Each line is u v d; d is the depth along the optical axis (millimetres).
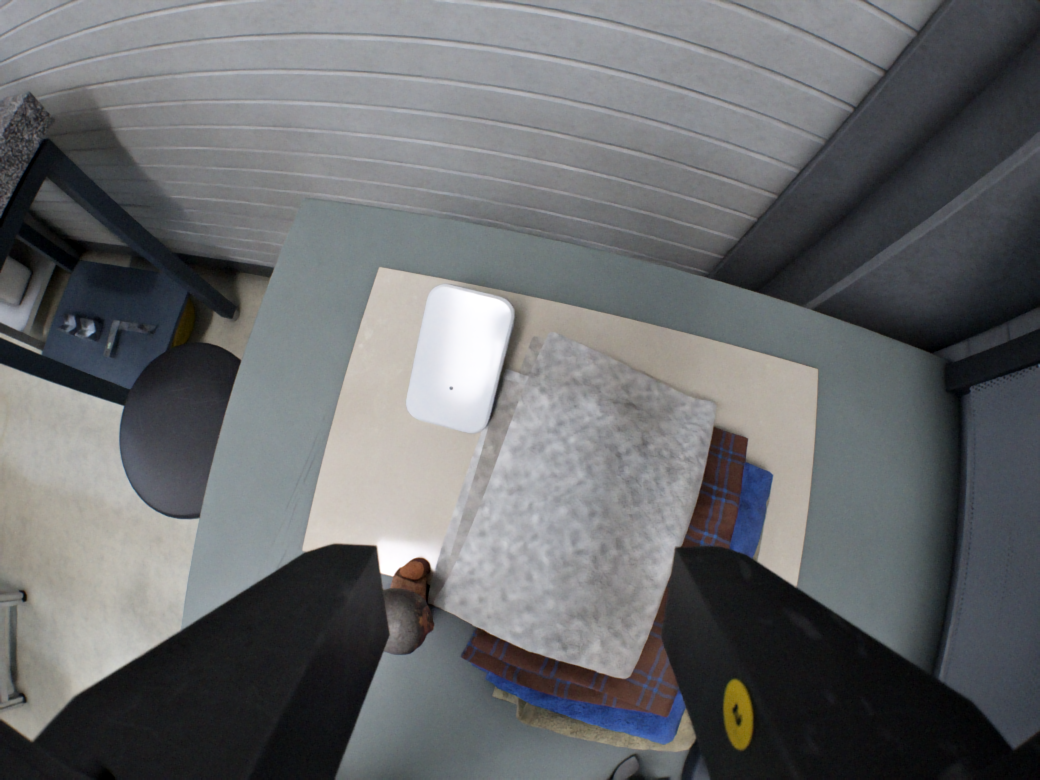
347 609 79
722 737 61
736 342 396
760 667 59
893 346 407
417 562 329
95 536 1084
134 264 1278
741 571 86
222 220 980
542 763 312
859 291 403
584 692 292
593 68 465
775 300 408
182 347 672
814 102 416
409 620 268
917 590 352
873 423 387
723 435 364
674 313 398
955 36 243
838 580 353
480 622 306
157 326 1018
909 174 411
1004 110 252
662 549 305
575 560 303
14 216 466
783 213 585
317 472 354
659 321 396
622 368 376
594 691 293
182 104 587
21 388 1160
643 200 679
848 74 363
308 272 390
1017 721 197
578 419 348
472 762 309
